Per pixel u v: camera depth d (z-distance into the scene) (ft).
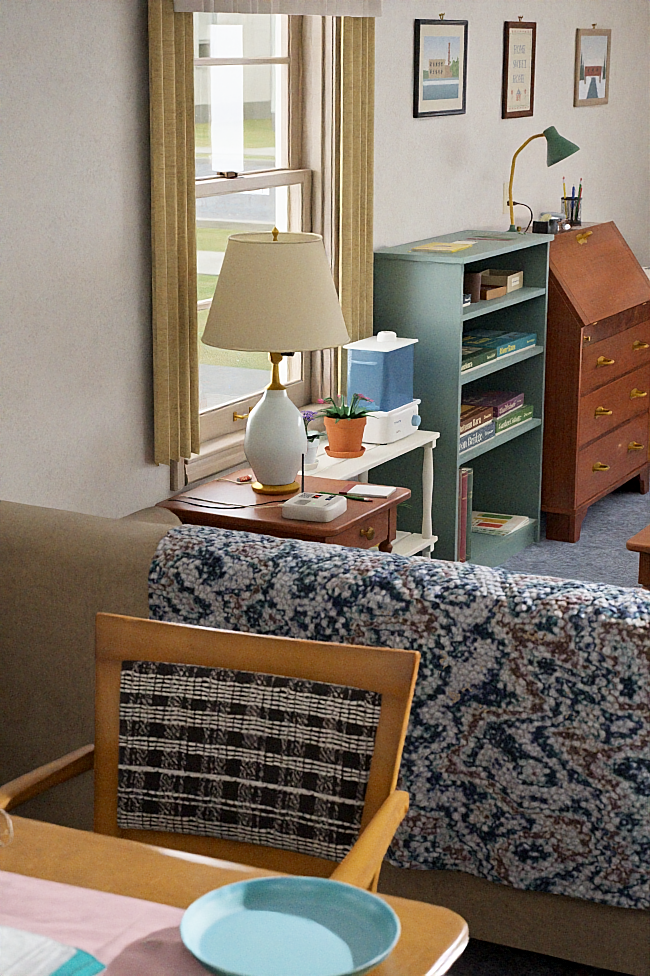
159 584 11.479
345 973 6.299
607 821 10.378
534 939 10.875
